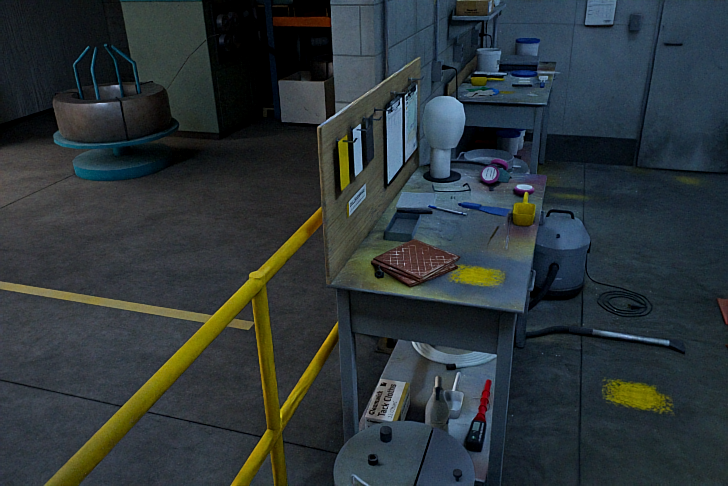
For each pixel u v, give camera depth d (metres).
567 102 5.545
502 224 2.324
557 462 2.455
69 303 3.675
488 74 4.719
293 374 3.006
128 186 5.480
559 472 2.409
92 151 6.113
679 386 2.848
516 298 1.841
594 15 5.174
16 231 4.655
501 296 1.854
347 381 2.118
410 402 2.497
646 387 2.848
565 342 3.183
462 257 2.090
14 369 3.104
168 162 5.964
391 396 2.380
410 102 2.603
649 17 5.074
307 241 4.357
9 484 2.430
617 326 3.301
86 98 5.872
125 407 1.190
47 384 2.989
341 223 1.975
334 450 2.546
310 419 2.717
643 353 3.081
